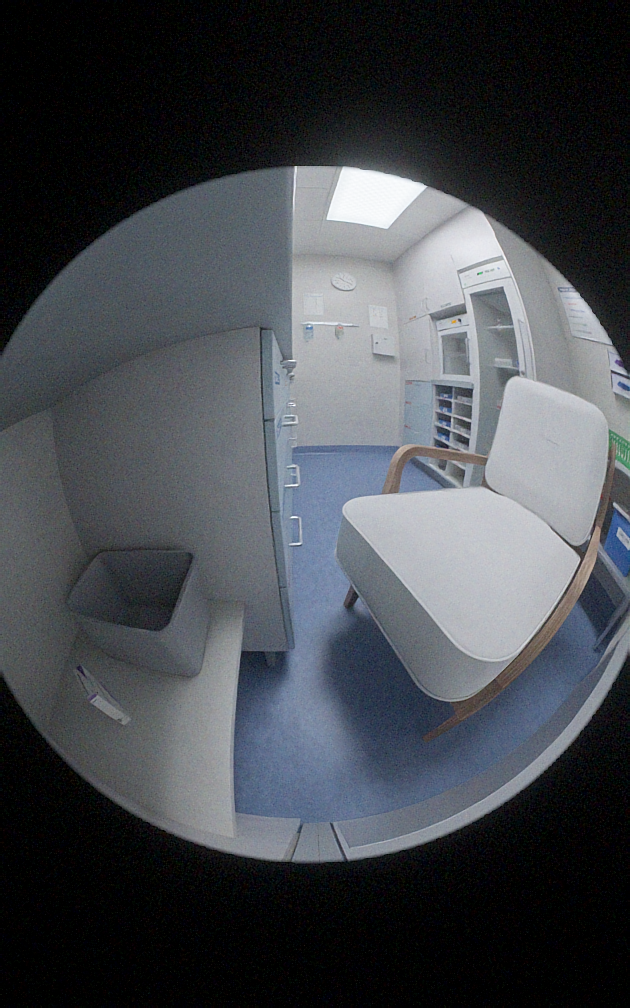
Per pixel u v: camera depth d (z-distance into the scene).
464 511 0.573
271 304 0.209
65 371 0.153
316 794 0.288
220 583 0.527
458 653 0.267
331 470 2.323
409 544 0.458
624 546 0.257
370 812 0.197
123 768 0.103
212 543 0.478
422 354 1.820
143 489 0.414
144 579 0.470
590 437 0.306
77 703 0.181
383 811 0.190
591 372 0.355
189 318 0.201
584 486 0.361
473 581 0.344
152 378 0.322
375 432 2.734
